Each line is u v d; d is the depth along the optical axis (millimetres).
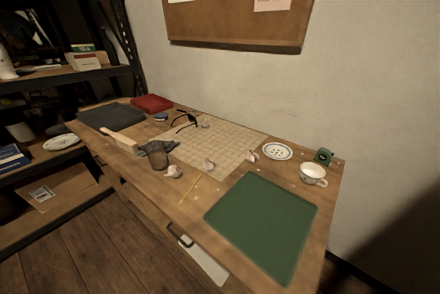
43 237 1271
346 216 903
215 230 469
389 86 557
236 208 533
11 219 1284
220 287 891
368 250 924
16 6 1937
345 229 949
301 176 614
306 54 655
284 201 556
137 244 1234
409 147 603
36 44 2019
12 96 2131
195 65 1034
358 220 871
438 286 785
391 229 788
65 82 1033
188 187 608
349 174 782
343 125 698
